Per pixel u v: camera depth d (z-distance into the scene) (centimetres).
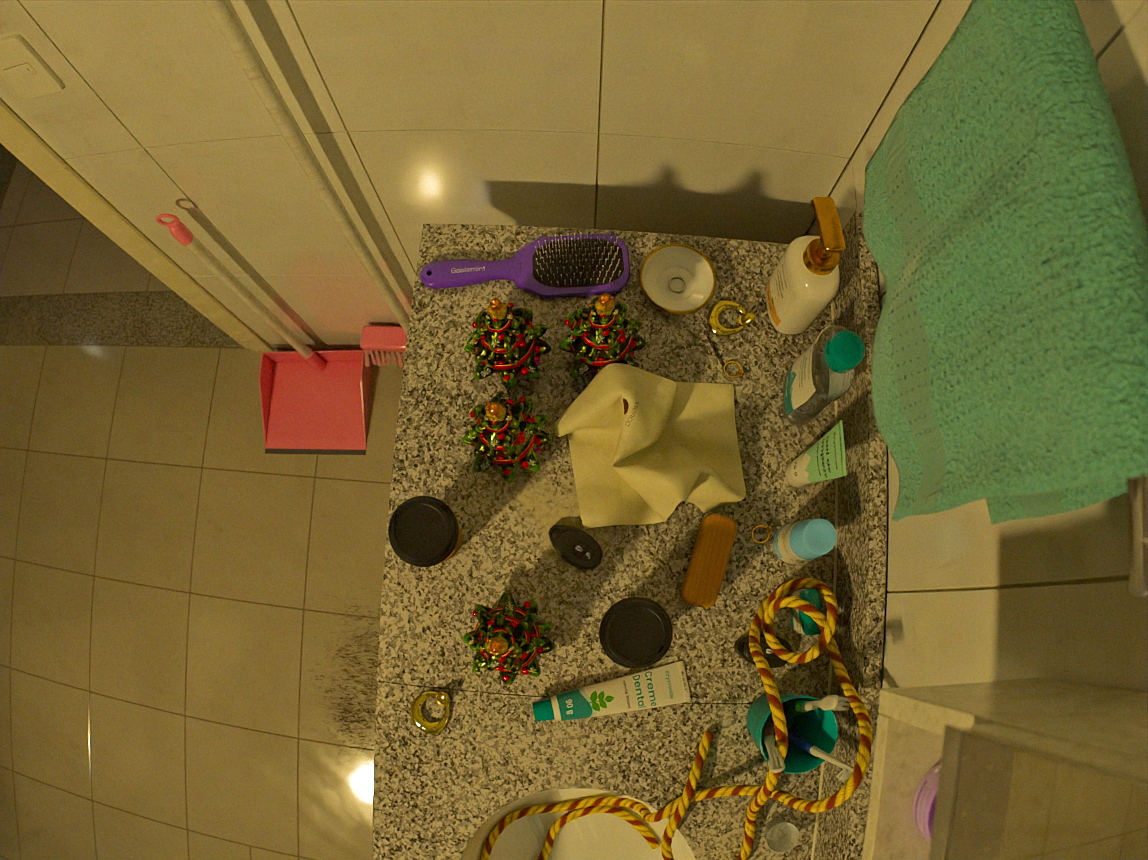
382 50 68.9
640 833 85.5
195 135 82.5
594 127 82.3
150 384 170.7
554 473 80.4
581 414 77.1
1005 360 34.3
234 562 161.7
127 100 73.3
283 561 161.8
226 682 155.7
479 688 75.6
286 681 156.1
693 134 82.3
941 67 39.5
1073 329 28.0
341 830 148.8
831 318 84.2
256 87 67.0
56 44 60.6
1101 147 26.2
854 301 76.9
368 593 160.6
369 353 159.2
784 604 72.6
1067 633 37.8
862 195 79.7
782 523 79.3
